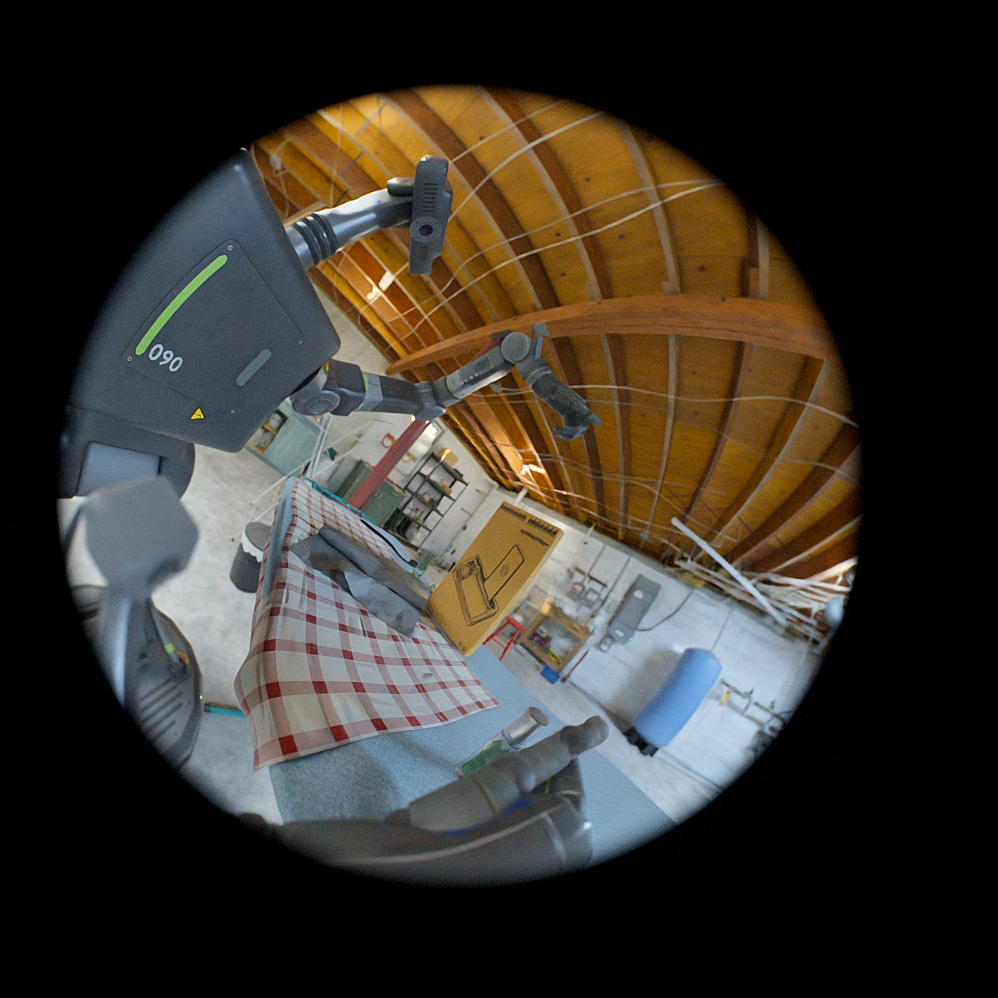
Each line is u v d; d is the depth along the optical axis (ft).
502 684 0.846
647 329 2.142
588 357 4.690
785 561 2.331
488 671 0.909
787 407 1.417
